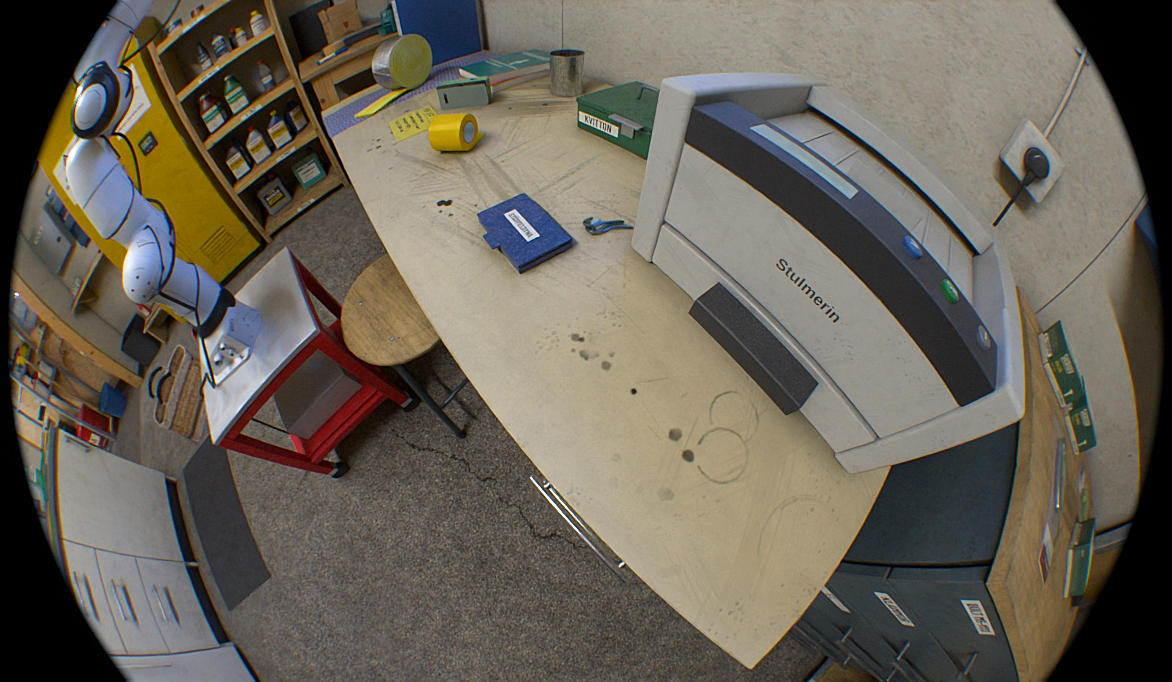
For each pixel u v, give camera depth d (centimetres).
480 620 70.8
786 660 60.2
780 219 19.8
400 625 66.1
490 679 60.2
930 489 21.9
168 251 24.3
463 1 65.1
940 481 21.0
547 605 74.9
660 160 25.5
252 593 56.4
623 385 30.3
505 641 67.9
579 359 31.4
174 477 68.4
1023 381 8.2
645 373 30.9
